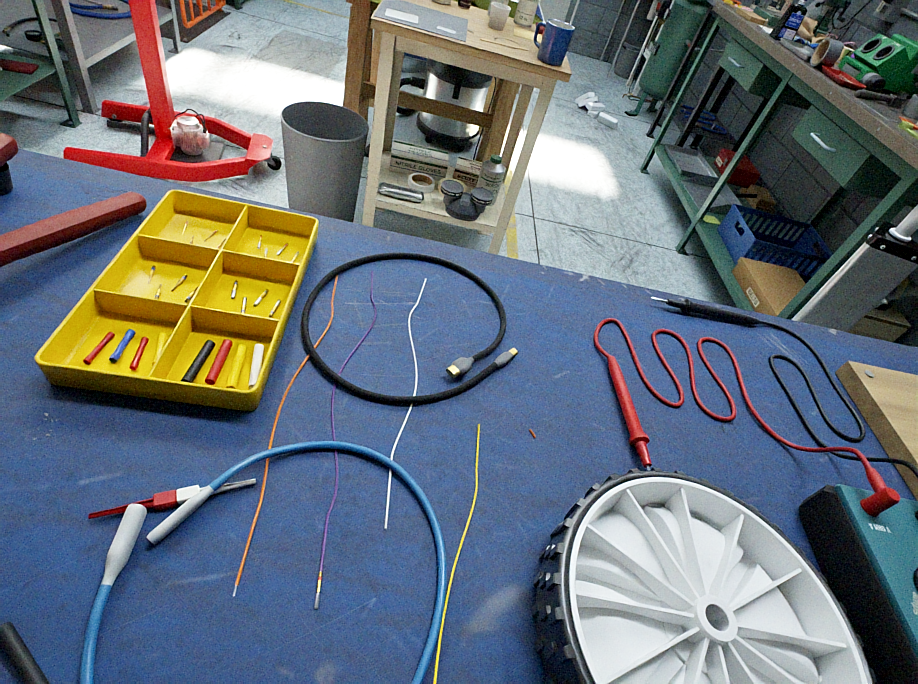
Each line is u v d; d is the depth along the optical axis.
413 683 0.240
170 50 2.779
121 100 2.313
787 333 0.538
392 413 0.349
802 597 0.297
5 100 2.100
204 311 0.348
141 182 0.458
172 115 1.995
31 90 2.197
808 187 2.617
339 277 0.433
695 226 2.448
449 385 0.379
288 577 0.263
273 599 0.255
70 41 1.987
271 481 0.296
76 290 0.358
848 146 1.651
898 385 0.486
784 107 2.910
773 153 2.929
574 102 3.787
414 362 0.386
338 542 0.281
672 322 0.502
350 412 0.342
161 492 0.278
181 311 0.348
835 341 0.549
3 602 0.229
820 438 0.435
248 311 0.379
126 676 0.221
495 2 1.560
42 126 2.037
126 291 0.365
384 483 0.312
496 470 0.337
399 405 0.355
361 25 2.043
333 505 0.295
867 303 1.364
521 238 2.302
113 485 0.274
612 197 2.818
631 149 3.395
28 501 0.259
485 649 0.262
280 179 2.174
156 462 0.288
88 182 0.441
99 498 0.268
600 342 0.455
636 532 0.299
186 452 0.296
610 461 0.365
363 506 0.299
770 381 0.474
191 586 0.250
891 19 2.276
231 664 0.233
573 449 0.364
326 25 3.672
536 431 0.368
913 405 0.469
